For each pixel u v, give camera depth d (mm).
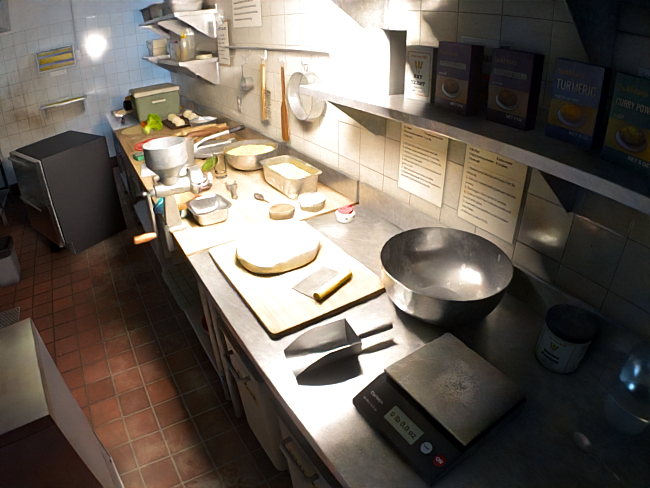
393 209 1538
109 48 4358
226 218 1610
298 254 1257
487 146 777
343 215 1564
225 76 2678
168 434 1727
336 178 1815
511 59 788
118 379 2003
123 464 1563
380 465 719
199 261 1356
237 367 1400
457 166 1238
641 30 647
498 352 966
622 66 715
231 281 1224
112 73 4516
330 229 1536
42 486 882
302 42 1759
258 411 1351
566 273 1002
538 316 1075
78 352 2159
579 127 726
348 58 1207
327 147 1848
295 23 1759
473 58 856
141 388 1960
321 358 905
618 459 660
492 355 959
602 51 732
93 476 991
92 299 2606
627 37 680
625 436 704
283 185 1786
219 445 1692
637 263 816
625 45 691
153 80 4849
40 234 3456
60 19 3865
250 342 1023
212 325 1632
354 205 1742
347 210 1569
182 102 3770
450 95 943
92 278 2828
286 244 1267
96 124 4674
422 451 700
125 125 3220
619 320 888
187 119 3241
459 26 1054
